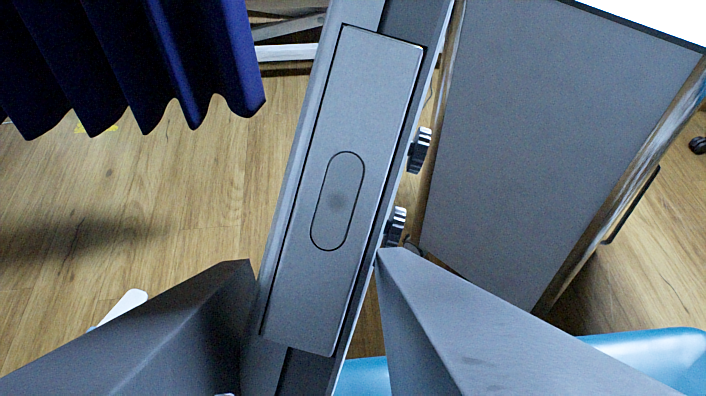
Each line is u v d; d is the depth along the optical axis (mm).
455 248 1188
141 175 1585
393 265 88
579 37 661
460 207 1075
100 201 1508
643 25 582
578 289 1321
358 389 442
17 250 1382
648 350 471
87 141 1691
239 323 92
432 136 991
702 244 1429
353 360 474
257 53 1814
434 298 64
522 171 881
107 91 1057
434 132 979
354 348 1200
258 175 1593
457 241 1163
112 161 1627
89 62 987
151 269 1345
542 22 686
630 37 615
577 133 752
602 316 1268
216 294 77
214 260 1368
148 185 1556
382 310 102
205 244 1405
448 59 840
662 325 1253
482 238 1086
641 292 1318
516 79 773
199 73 1072
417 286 71
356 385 444
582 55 673
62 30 908
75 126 1743
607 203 784
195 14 1010
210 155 1653
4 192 1528
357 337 1220
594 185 787
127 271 1340
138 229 1438
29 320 1238
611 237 925
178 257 1373
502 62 773
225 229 1442
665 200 1543
